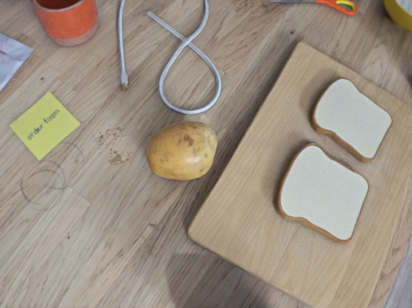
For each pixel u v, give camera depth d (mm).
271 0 572
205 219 394
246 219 399
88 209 404
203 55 500
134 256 390
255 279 395
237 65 507
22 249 375
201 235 387
